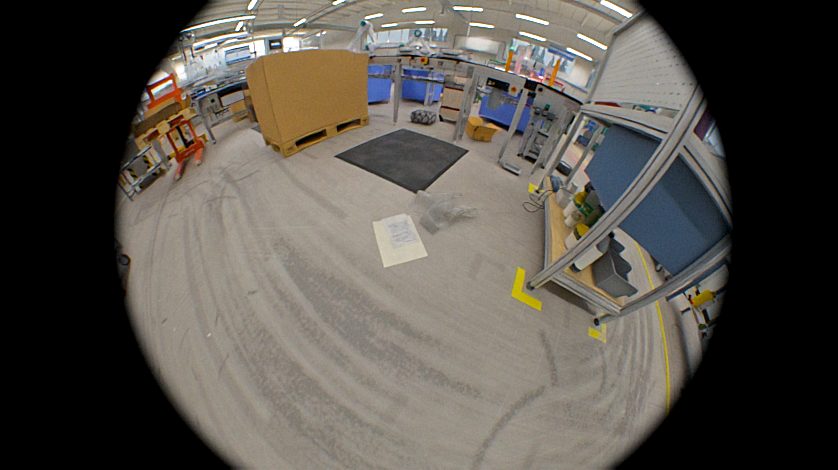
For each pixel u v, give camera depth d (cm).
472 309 64.8
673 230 21.6
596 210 58.8
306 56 86.5
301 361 41.1
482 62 637.1
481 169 147.6
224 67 118.7
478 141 203.7
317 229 80.8
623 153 36.7
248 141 158.1
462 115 156.4
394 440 29.0
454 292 69.3
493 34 510.2
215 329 34.7
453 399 40.7
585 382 39.4
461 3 443.2
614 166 41.8
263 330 43.6
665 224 23.6
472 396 41.5
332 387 38.1
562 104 97.8
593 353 48.4
